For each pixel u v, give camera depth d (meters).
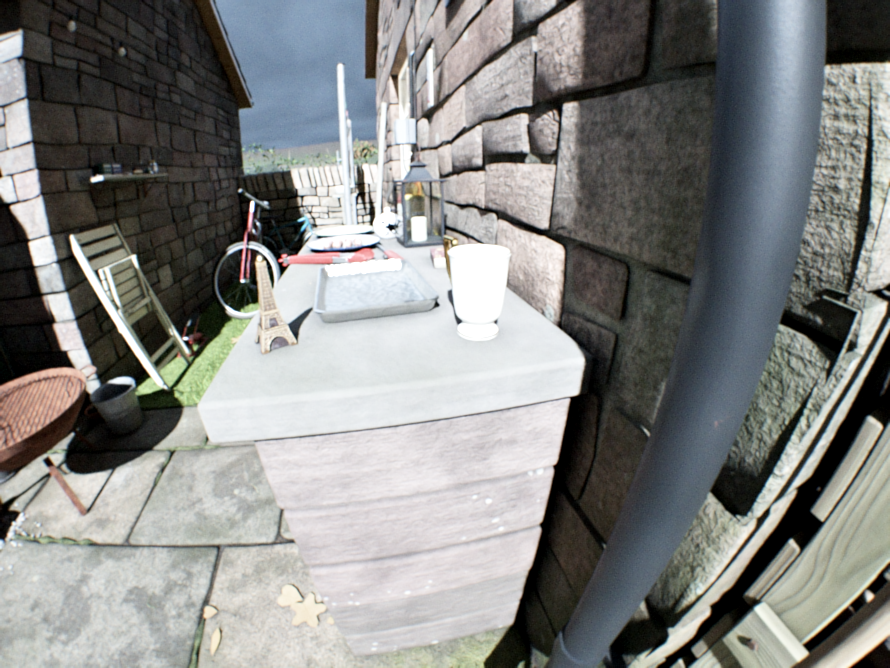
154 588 0.813
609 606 0.323
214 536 1.030
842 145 0.152
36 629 0.576
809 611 0.223
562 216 0.523
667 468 0.248
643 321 0.378
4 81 0.933
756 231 0.169
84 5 1.227
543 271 0.610
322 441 0.435
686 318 0.230
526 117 0.609
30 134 1.064
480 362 0.448
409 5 1.554
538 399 0.455
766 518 0.258
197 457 1.380
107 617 0.688
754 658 0.257
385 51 2.924
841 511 0.215
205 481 1.258
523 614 0.806
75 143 1.398
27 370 1.426
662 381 0.361
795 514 0.309
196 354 2.273
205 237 3.205
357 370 0.433
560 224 0.533
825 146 0.163
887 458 0.181
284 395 0.382
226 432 0.377
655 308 0.358
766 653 0.245
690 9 0.243
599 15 0.352
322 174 4.406
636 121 0.340
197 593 0.830
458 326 0.539
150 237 2.221
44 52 1.043
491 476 0.524
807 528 0.270
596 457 0.506
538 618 0.716
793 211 0.156
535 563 0.731
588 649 0.366
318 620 0.810
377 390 0.400
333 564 0.550
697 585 0.288
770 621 0.254
